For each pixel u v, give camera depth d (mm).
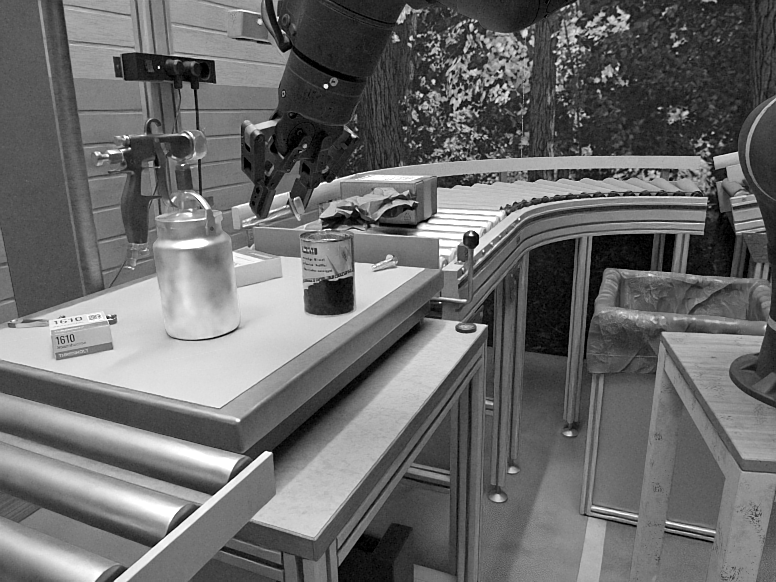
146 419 597
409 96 2780
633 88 2397
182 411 573
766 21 2155
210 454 496
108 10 1821
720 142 2324
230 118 2412
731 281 1739
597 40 2402
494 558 1535
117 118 1898
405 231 1400
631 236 2554
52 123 1685
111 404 614
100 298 935
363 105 2883
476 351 1017
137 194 674
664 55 2321
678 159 2314
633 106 2415
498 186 2140
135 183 670
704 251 2453
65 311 873
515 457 1884
